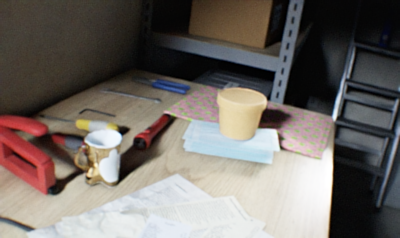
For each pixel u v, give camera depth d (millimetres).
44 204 521
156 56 1362
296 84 2225
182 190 607
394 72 2337
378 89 2096
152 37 1182
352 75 2439
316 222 573
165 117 815
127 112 863
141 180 618
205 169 679
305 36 1568
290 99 2127
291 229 551
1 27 645
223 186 636
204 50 1139
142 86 1038
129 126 798
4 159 577
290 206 606
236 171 687
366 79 2416
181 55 1605
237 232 527
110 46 1042
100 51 1000
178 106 926
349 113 2532
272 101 1120
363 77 2418
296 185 668
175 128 820
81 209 526
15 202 513
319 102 2579
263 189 643
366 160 2601
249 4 1122
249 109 701
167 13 1356
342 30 2363
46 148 665
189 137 741
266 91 1406
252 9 1124
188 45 1151
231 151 718
